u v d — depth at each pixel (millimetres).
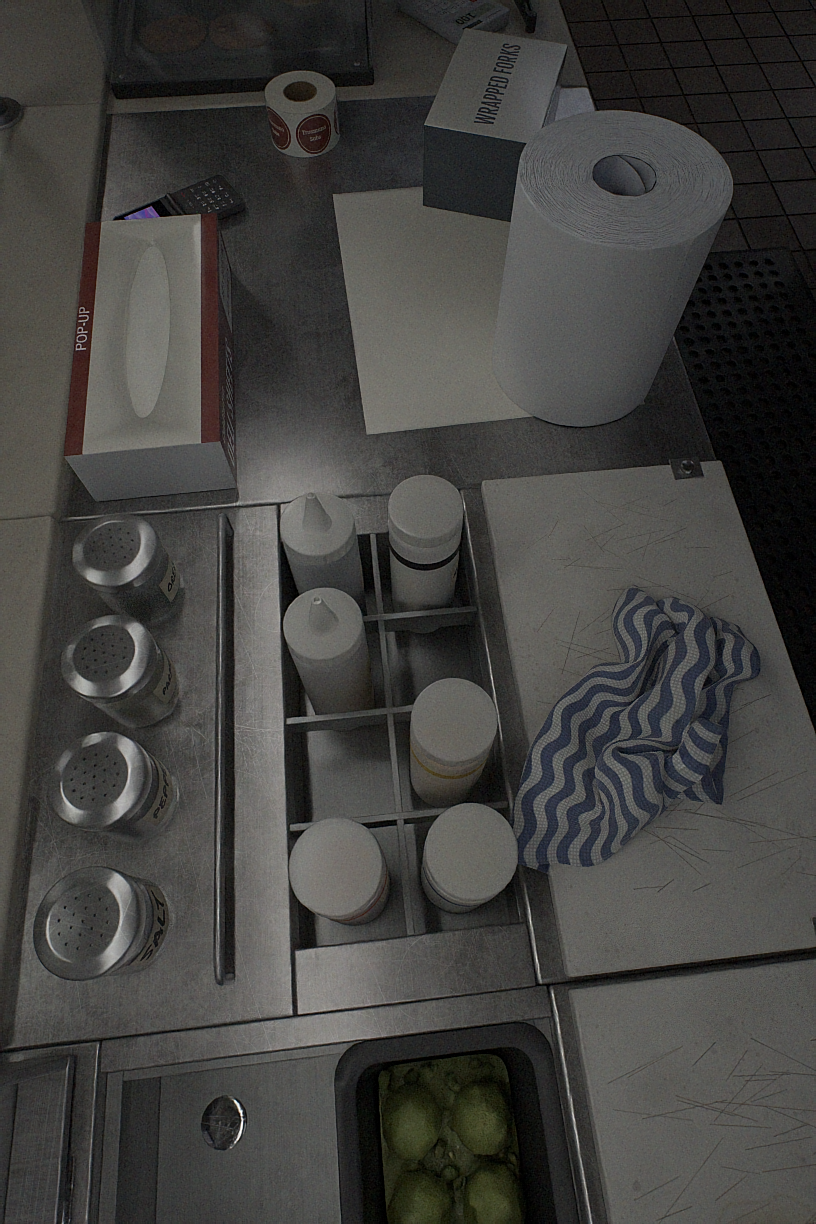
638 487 715
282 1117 628
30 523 693
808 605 1681
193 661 651
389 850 680
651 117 641
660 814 573
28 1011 535
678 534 693
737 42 2634
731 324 2050
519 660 637
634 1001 527
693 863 567
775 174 2326
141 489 712
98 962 468
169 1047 526
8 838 572
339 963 550
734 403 1916
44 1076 505
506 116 825
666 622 607
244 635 662
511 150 818
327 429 762
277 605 675
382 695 744
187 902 567
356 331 820
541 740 581
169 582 636
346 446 753
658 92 2504
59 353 783
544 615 656
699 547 686
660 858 569
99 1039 529
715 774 595
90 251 763
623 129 633
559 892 558
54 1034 529
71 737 621
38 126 945
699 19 2695
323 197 915
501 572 674
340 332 819
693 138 628
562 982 550
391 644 768
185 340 712
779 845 574
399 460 746
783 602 1672
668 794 567
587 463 746
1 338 791
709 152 620
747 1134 494
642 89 2510
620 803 551
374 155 950
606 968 536
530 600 662
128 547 595
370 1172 538
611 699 607
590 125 635
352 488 731
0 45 1020
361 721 644
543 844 557
